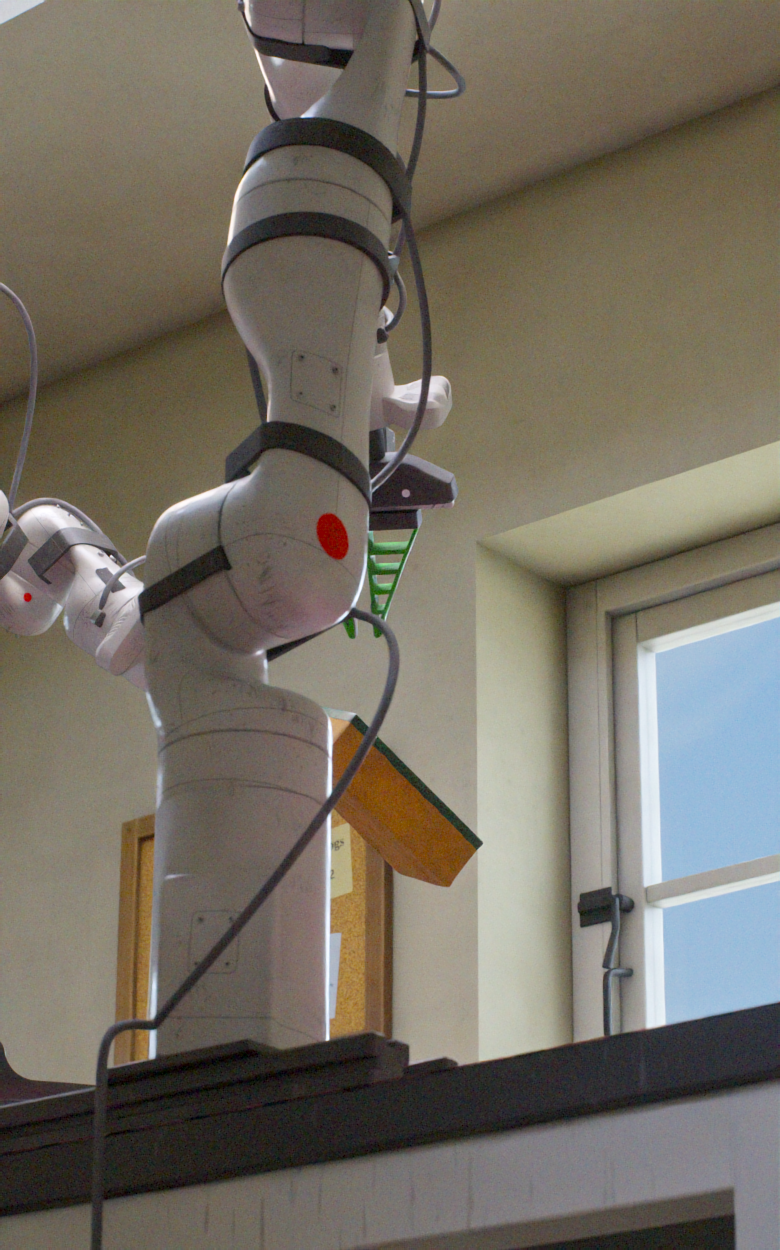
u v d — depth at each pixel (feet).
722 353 11.274
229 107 11.655
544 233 12.044
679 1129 4.399
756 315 11.224
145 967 12.183
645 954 11.458
